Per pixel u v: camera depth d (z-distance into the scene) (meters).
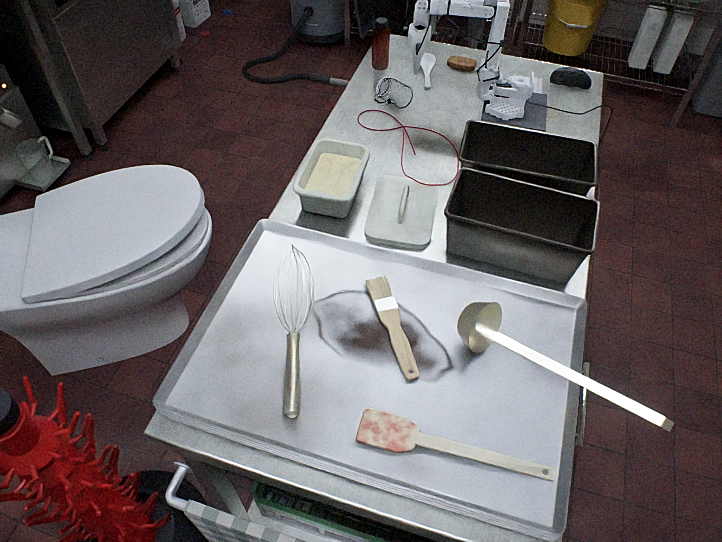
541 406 0.845
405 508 0.779
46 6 2.036
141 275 1.545
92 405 1.829
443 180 1.197
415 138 1.283
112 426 1.786
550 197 1.028
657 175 2.570
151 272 1.554
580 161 1.141
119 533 1.361
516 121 1.286
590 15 2.609
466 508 0.736
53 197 1.696
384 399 0.849
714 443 1.771
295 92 2.931
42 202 1.691
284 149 2.643
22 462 0.979
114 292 1.543
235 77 3.013
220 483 1.061
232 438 0.819
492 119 1.289
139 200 1.622
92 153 2.615
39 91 2.403
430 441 0.800
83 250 1.540
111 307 1.599
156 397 0.828
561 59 3.174
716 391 1.887
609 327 2.046
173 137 2.691
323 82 2.965
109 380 1.887
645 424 1.812
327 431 0.817
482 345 0.906
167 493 0.876
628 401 0.810
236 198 2.436
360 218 1.124
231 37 3.273
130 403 1.836
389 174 1.206
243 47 3.204
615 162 2.621
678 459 1.739
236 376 0.870
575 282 1.031
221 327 0.925
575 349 0.900
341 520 1.298
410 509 0.778
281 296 0.966
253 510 1.423
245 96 2.905
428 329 0.928
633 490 1.678
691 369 1.939
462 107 1.360
